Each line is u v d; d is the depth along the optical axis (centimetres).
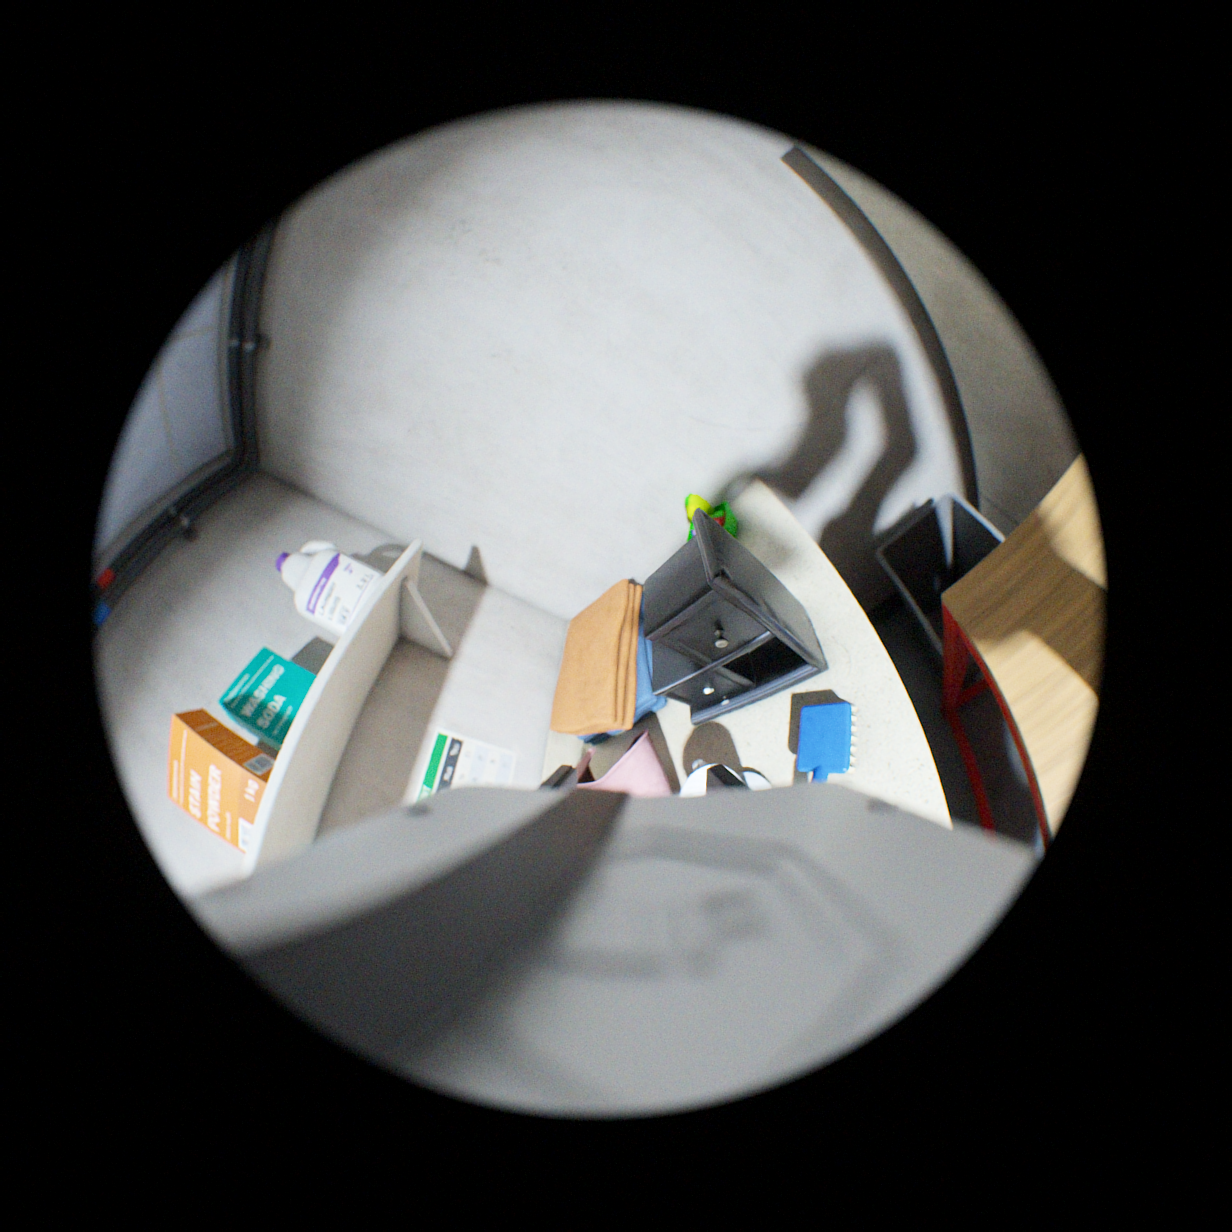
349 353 34.2
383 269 22.5
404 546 74.3
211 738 14.7
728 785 8.4
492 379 43.6
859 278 17.8
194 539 29.3
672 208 17.9
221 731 17.3
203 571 30.3
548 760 63.2
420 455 55.1
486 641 74.4
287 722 28.5
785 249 19.2
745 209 15.2
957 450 33.1
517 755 61.4
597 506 64.4
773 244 19.2
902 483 45.8
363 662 40.3
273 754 29.8
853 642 26.1
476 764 55.0
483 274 27.8
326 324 27.4
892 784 15.8
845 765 19.3
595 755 63.9
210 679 25.5
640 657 55.4
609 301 32.6
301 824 22.2
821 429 43.4
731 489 57.7
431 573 75.4
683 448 52.4
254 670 28.4
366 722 46.0
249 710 24.3
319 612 36.8
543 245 24.5
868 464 45.6
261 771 18.5
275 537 48.3
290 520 53.1
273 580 44.4
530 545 74.0
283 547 49.1
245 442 40.0
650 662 55.9
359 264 19.8
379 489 61.2
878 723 19.9
